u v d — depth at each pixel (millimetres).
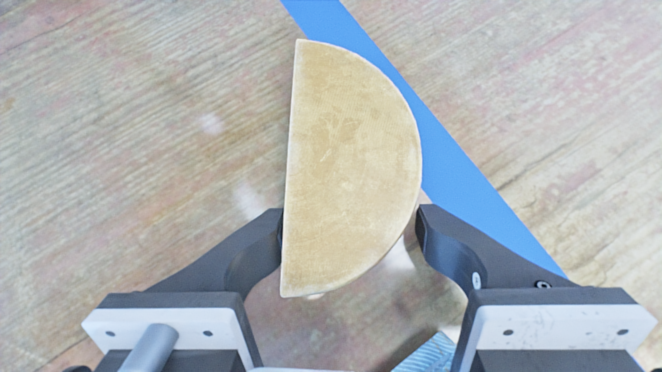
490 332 76
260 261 130
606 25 188
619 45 184
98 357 152
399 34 193
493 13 194
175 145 180
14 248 169
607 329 74
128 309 83
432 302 151
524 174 166
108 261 164
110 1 212
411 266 156
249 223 137
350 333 149
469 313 84
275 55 194
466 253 115
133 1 211
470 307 83
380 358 146
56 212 173
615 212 158
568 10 192
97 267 164
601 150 167
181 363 81
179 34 202
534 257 154
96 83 195
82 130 186
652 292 147
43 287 162
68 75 197
